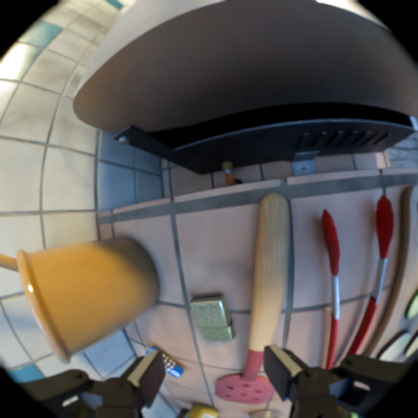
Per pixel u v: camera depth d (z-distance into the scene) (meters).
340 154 0.253
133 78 0.072
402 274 0.064
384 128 0.103
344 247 0.107
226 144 0.203
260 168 0.324
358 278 0.099
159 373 0.055
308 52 0.050
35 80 0.071
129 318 0.126
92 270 0.108
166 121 0.135
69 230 0.173
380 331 0.068
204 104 0.117
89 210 0.212
